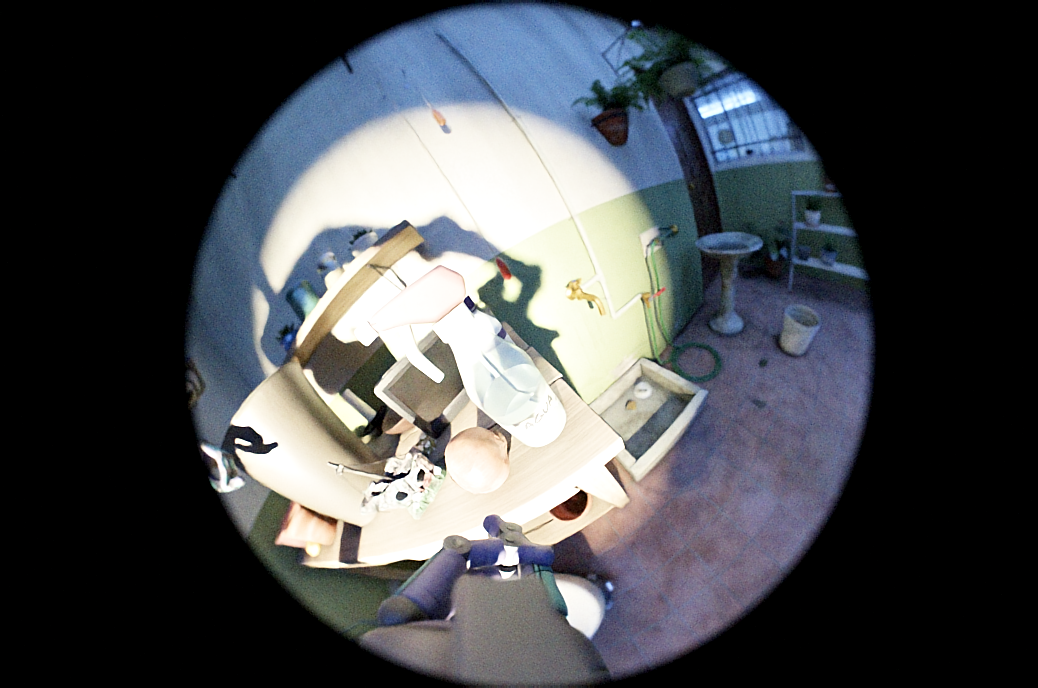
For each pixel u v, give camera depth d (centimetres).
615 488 33.5
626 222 66.5
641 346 99.0
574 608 20.8
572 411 20.9
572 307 71.8
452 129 31.9
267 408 9.2
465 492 18.0
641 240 71.0
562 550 52.9
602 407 97.8
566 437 18.5
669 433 60.2
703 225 98.3
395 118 22.6
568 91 33.0
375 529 15.9
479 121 33.1
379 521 17.3
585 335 79.3
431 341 28.6
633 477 63.8
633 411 88.8
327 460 15.6
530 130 39.5
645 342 99.4
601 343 84.8
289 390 13.5
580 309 73.5
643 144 52.5
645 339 98.4
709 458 50.6
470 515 15.1
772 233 63.6
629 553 40.1
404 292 10.6
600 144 48.2
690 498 44.1
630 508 55.9
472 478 13.5
